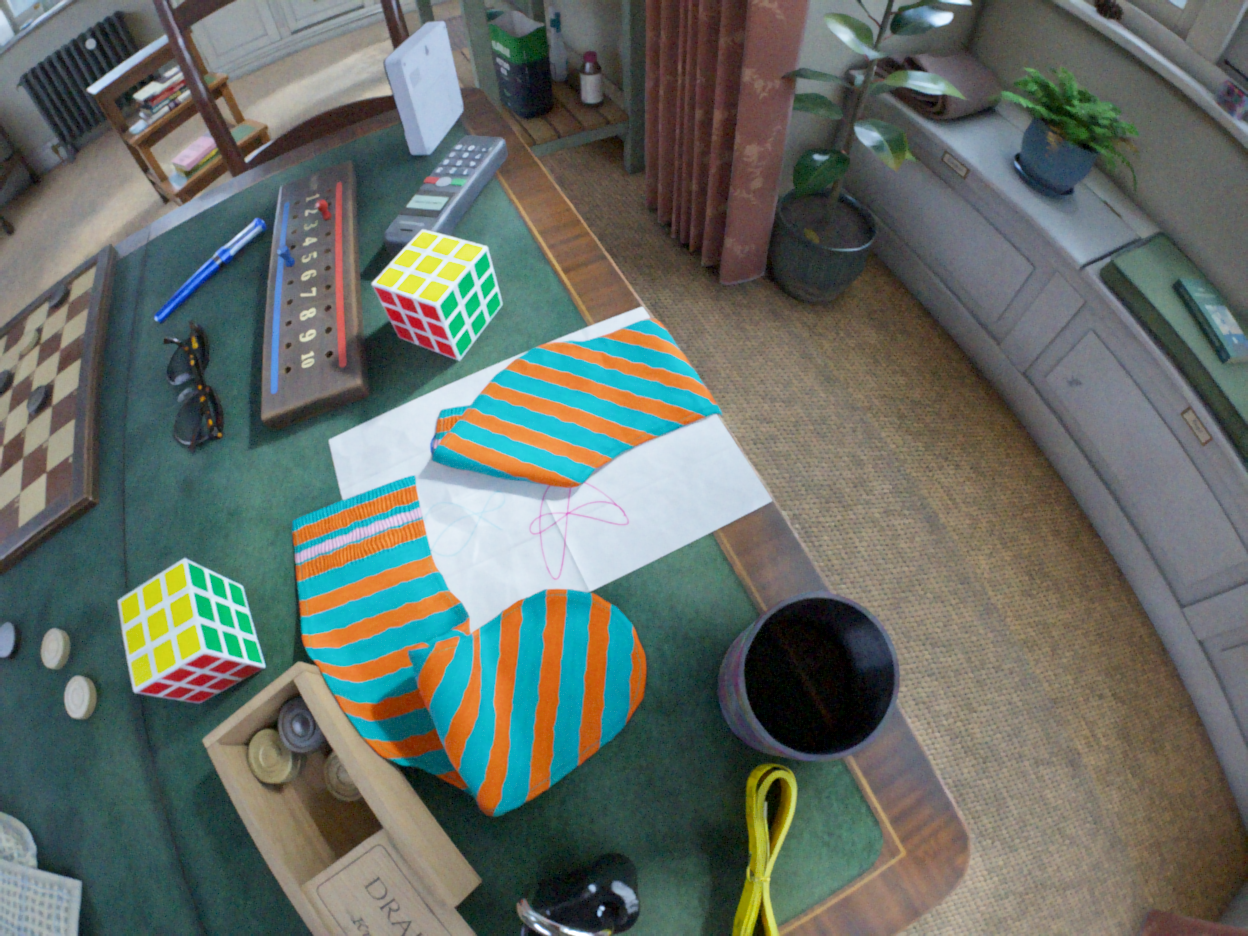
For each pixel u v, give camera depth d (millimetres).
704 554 313
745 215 1146
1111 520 1018
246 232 428
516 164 474
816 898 230
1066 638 966
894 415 1200
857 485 1123
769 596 302
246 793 216
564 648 287
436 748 262
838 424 1187
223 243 443
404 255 340
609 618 294
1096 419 982
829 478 1130
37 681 257
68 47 1543
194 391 364
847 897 229
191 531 313
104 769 238
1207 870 688
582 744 265
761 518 322
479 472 327
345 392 344
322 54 2192
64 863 203
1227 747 776
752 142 974
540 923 151
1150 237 836
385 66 392
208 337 388
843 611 250
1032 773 851
